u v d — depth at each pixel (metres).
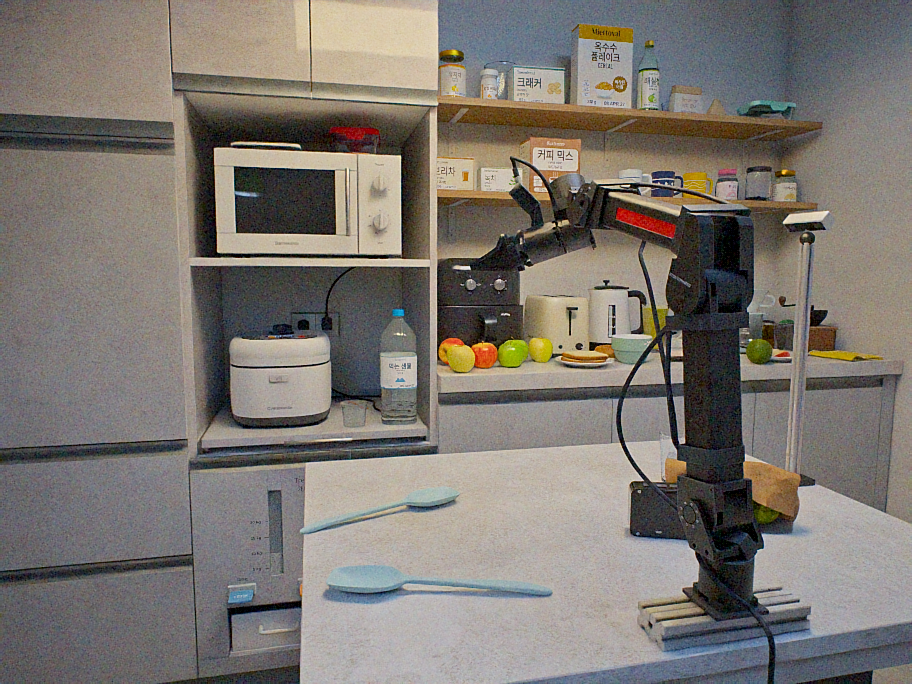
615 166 2.323
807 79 2.338
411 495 1.157
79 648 1.526
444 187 1.984
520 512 1.121
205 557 1.571
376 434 1.637
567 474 1.331
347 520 1.059
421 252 1.767
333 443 1.676
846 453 1.986
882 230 2.044
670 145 2.364
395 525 1.061
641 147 2.339
